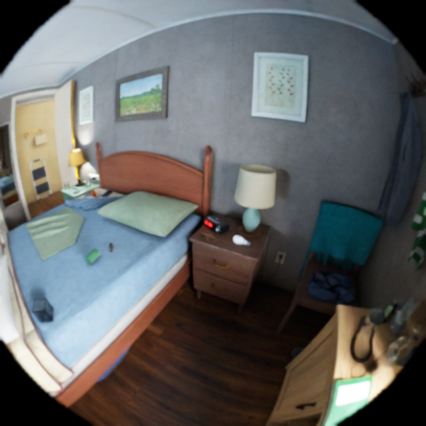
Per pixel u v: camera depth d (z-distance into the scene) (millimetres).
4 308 294
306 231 1253
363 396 171
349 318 507
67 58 1162
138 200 1313
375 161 873
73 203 1463
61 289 669
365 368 291
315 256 1235
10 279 538
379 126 780
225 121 1211
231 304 1395
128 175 1715
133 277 860
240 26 875
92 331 598
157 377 798
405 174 581
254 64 954
